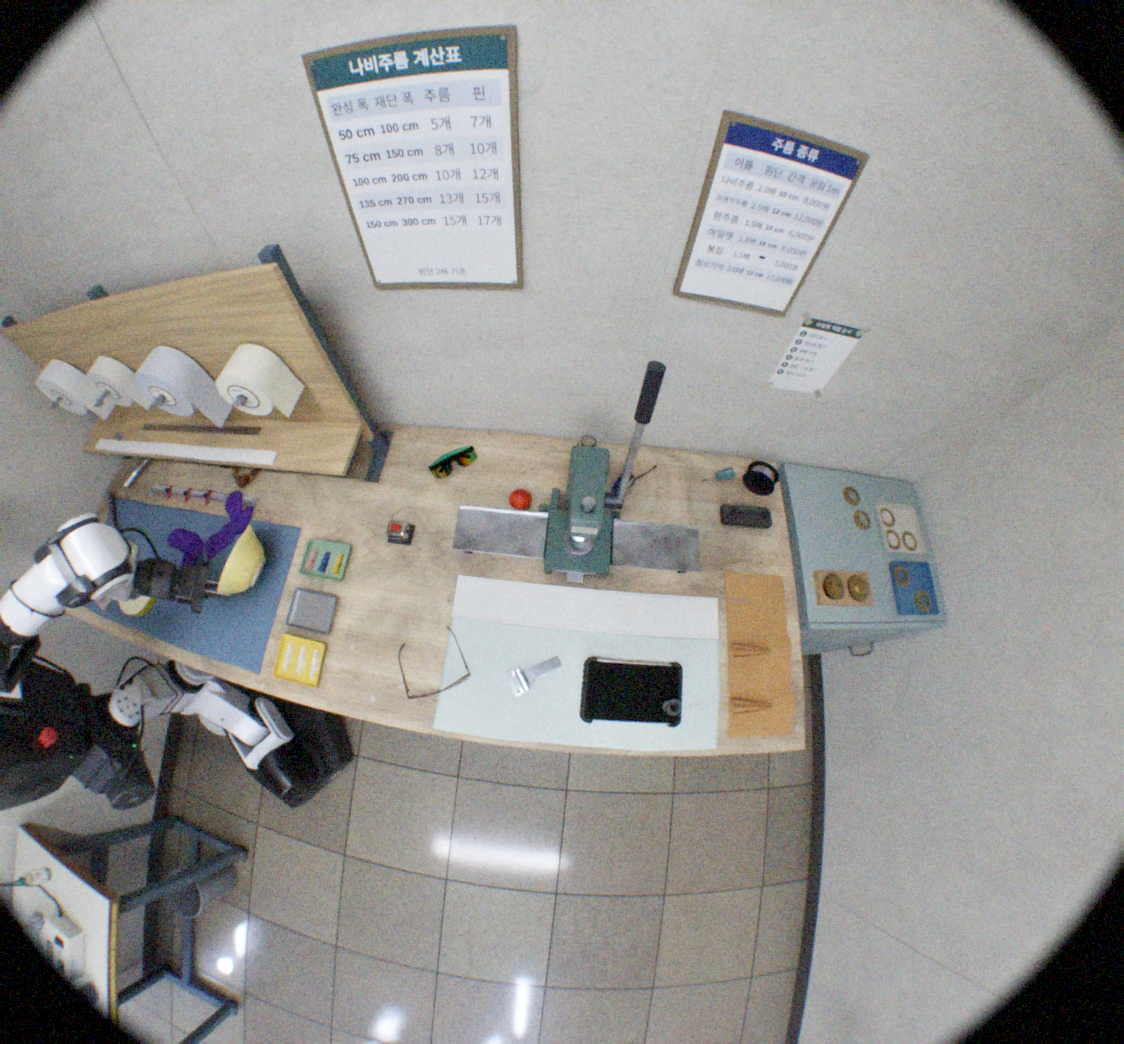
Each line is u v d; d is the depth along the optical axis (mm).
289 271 557
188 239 558
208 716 1010
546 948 1046
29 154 296
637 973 988
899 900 699
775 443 1031
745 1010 866
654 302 690
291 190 504
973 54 198
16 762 293
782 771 1356
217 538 943
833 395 824
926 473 1033
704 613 893
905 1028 421
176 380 655
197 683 942
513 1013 902
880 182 397
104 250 535
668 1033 842
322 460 857
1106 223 264
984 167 310
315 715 1290
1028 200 314
